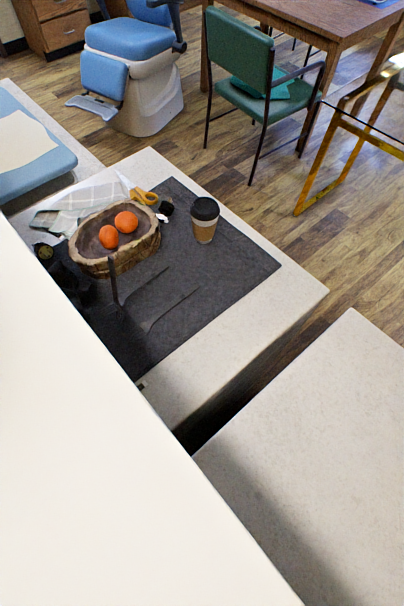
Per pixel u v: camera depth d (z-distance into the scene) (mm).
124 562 156
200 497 169
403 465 528
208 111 2159
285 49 3118
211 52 1793
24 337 214
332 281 1825
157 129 2485
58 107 2680
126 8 3090
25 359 207
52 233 767
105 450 180
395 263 1881
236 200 2141
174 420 565
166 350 624
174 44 2148
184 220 786
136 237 723
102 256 697
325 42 1810
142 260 728
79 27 2927
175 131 2508
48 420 188
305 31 1857
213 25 1652
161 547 159
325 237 1981
